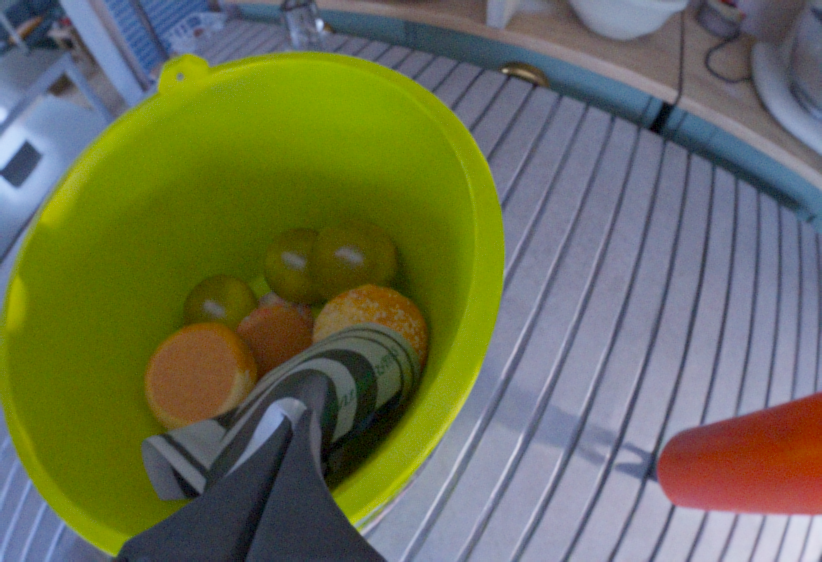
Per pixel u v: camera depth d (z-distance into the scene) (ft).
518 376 1.283
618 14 1.567
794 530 0.923
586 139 1.711
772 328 1.271
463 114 1.805
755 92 1.654
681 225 1.501
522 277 1.432
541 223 1.524
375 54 2.069
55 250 0.731
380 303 0.910
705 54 1.795
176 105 0.848
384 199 1.058
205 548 0.221
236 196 1.150
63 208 0.738
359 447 1.191
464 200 0.651
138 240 0.979
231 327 1.102
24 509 1.090
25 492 1.126
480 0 2.011
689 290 1.369
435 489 1.150
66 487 0.459
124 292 0.957
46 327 0.680
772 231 1.462
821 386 1.139
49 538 1.047
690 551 0.996
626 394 1.229
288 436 0.383
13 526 1.058
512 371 1.331
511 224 1.528
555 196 1.577
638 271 1.418
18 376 0.550
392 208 1.056
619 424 1.189
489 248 0.570
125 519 0.466
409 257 1.126
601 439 1.175
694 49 1.812
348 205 1.189
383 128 0.858
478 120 1.836
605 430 1.186
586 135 1.723
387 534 1.097
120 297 0.942
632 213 1.527
